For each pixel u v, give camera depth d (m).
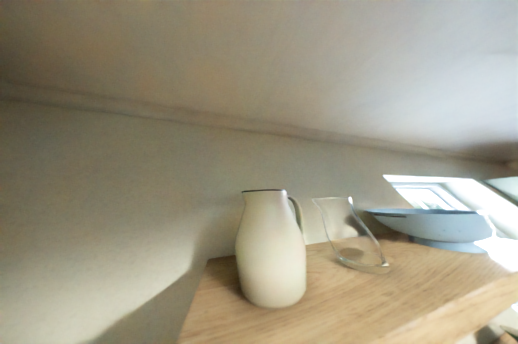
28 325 0.168
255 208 0.212
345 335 0.103
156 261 0.240
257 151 0.566
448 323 0.117
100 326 0.180
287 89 0.483
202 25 0.303
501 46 0.366
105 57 0.361
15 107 0.419
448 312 0.123
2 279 0.188
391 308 0.127
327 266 0.212
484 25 0.320
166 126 0.538
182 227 0.289
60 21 0.289
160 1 0.265
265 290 0.137
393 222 0.319
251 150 0.561
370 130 0.790
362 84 0.472
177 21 0.295
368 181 0.607
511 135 0.920
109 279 0.211
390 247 0.286
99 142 0.400
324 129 0.762
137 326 0.187
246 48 0.351
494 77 0.462
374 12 0.291
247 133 0.657
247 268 0.153
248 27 0.309
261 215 0.198
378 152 0.903
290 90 0.488
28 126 0.380
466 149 1.167
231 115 0.615
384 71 0.427
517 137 0.955
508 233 0.817
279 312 0.127
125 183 0.329
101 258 0.226
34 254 0.211
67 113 0.456
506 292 0.153
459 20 0.309
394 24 0.312
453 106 0.604
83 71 0.396
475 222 0.245
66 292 0.193
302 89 0.485
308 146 0.715
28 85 0.431
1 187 0.263
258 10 0.282
